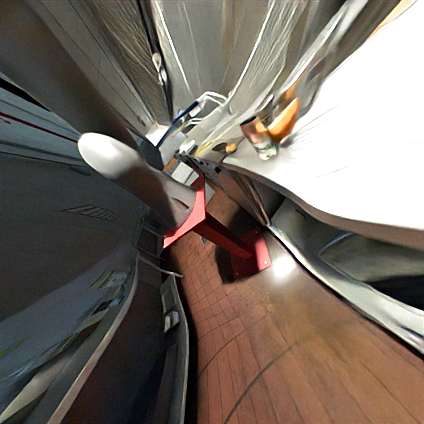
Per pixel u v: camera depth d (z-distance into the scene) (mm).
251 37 470
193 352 884
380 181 114
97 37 1380
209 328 891
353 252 423
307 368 503
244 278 1014
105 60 1463
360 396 449
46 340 802
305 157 178
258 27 449
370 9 303
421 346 334
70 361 742
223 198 1839
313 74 206
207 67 795
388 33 210
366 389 447
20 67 216
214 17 639
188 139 2867
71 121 253
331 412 468
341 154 142
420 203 99
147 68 1329
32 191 1323
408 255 387
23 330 802
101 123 260
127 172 256
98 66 1433
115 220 1616
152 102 1843
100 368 819
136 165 273
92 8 1173
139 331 962
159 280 1717
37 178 1456
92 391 786
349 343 472
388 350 447
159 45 1150
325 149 159
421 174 107
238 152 410
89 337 779
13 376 740
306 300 555
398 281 374
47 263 978
